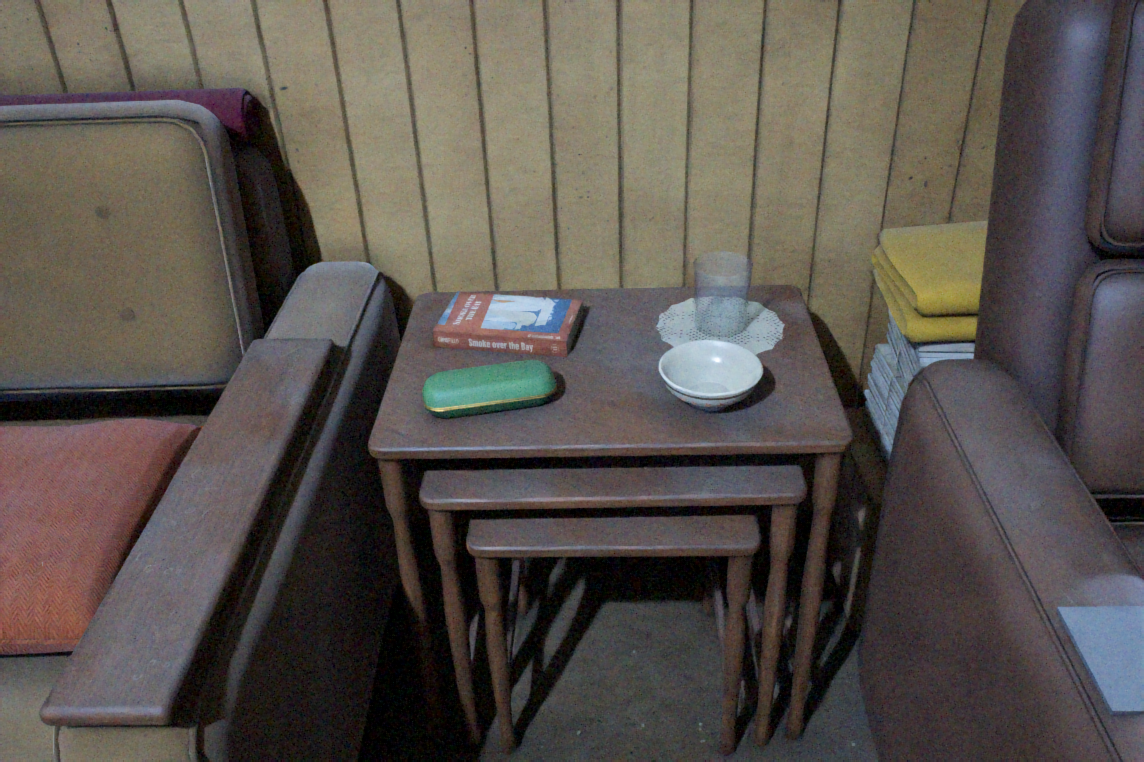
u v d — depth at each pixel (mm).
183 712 798
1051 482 910
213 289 1293
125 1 1327
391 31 1340
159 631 825
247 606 905
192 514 951
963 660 929
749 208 1467
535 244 1508
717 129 1403
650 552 1151
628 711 1437
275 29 1343
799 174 1437
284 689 955
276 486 1027
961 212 1463
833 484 1134
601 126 1405
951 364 1092
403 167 1445
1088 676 738
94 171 1210
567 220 1485
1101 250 1018
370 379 1317
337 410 1188
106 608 850
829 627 1558
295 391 1128
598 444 1102
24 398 1377
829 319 1566
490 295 1358
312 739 1033
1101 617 771
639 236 1496
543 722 1427
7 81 1390
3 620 964
